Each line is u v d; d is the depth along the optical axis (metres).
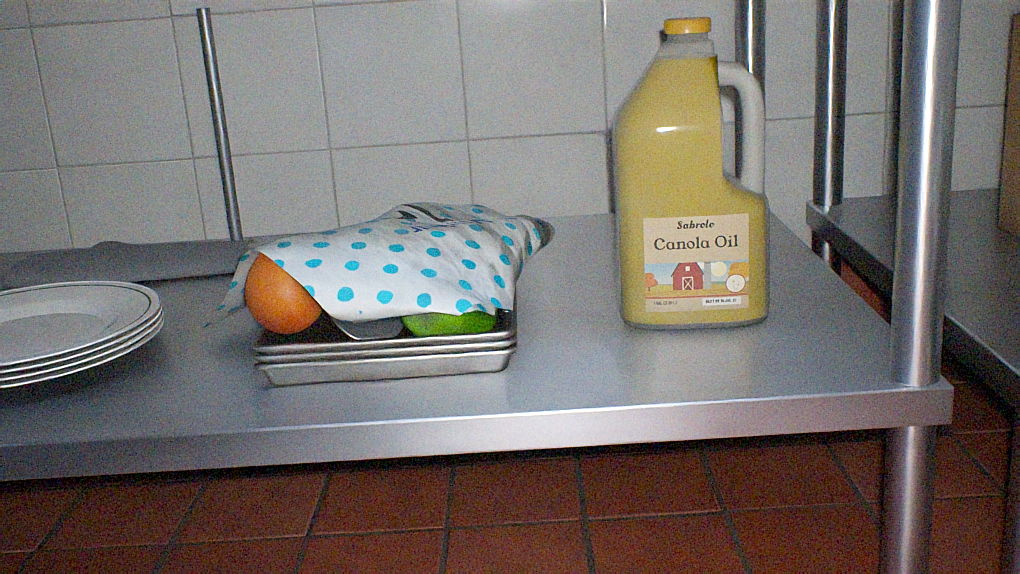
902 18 1.503
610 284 1.208
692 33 0.990
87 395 0.988
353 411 0.911
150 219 1.593
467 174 1.571
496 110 1.543
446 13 1.503
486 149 1.560
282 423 0.896
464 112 1.545
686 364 0.962
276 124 1.550
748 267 1.021
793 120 1.547
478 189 1.578
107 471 0.901
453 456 1.386
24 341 1.070
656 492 1.253
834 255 1.512
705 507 1.212
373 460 1.387
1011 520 0.935
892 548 0.935
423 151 1.561
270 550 1.187
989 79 1.528
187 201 1.584
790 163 1.565
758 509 1.204
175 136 1.556
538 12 1.502
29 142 1.558
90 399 0.978
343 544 1.189
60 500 1.337
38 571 1.175
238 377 1.006
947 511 1.167
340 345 0.952
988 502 1.179
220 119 1.470
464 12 1.502
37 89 1.536
